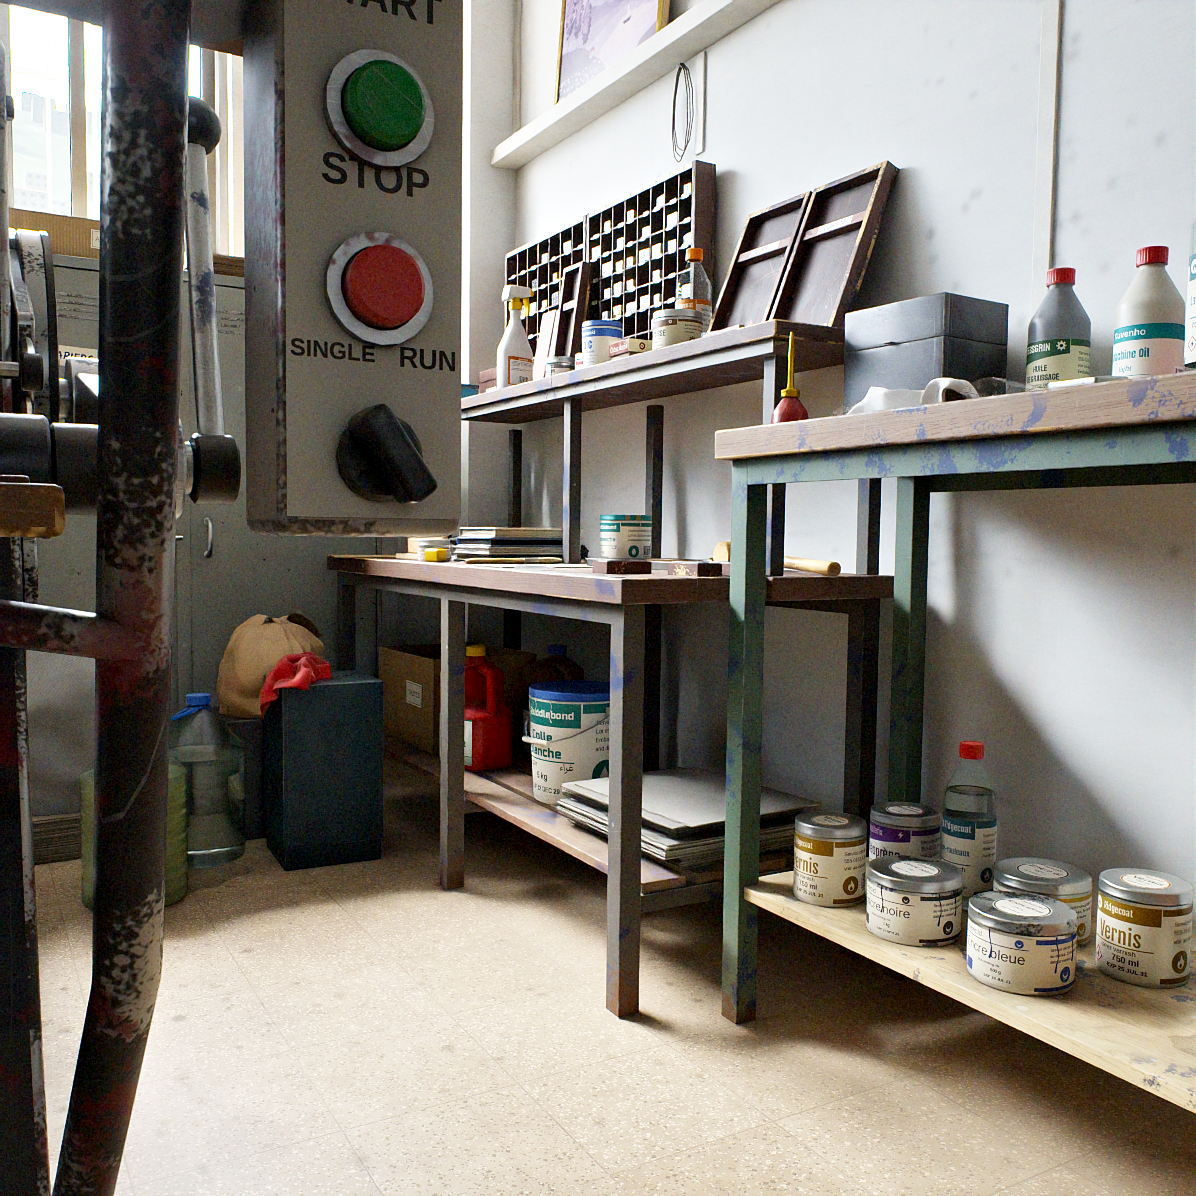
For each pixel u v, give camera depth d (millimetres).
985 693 1819
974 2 1809
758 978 1904
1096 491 1634
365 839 2543
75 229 2837
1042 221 1697
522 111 3249
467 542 2553
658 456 2562
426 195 404
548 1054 1616
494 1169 1323
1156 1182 1313
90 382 1009
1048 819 1718
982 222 1805
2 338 962
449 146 407
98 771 467
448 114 406
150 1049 1616
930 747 1925
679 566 1829
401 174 398
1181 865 1531
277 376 386
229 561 2994
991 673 1808
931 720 1922
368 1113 1446
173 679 2939
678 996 1825
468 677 2598
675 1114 1453
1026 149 1728
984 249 1802
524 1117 1441
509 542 2469
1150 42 1546
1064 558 1683
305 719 2462
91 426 708
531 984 1867
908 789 1880
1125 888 1353
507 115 3270
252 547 3022
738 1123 1433
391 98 381
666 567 2078
